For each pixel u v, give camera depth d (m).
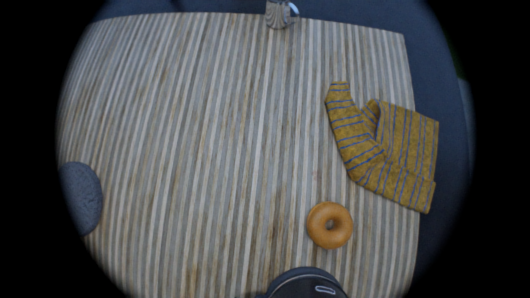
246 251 0.370
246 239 0.376
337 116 0.413
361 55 0.470
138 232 0.377
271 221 0.384
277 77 0.456
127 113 0.438
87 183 0.378
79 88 0.458
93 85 0.458
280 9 0.421
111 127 0.431
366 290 0.348
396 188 0.388
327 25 0.491
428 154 0.410
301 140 0.421
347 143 0.391
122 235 0.375
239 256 0.368
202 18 0.499
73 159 0.413
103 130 0.429
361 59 0.467
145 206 0.390
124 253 0.366
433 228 0.375
